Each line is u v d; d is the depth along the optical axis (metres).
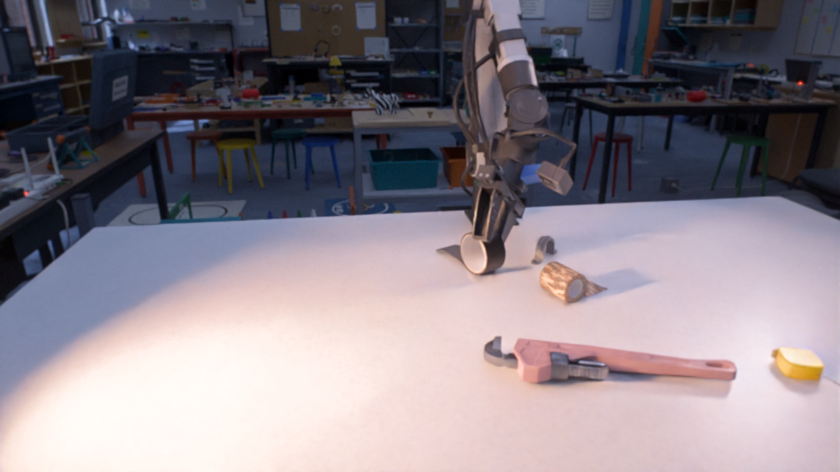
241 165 5.078
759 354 0.617
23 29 4.687
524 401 0.540
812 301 0.737
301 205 3.962
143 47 7.806
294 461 0.464
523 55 0.852
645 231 0.988
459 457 0.470
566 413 0.523
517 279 0.800
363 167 4.657
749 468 0.457
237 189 4.339
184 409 0.526
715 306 0.724
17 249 1.543
